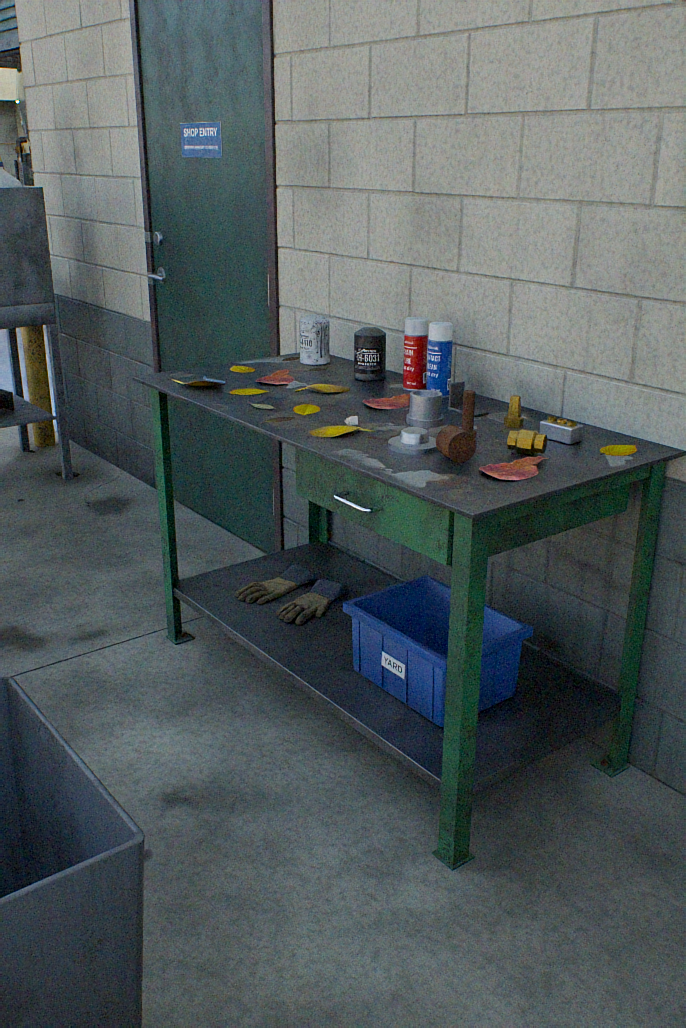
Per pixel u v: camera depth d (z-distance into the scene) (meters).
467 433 2.067
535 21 2.260
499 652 2.361
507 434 2.294
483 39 2.391
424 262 2.737
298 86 3.022
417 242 2.743
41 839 1.721
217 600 2.983
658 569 2.315
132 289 4.283
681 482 2.215
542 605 2.657
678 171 2.047
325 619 2.865
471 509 1.815
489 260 2.536
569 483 1.958
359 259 2.972
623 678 2.445
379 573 3.177
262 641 2.736
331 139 2.949
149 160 3.898
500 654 2.366
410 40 2.597
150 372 4.318
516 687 2.462
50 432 5.192
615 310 2.253
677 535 2.250
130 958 1.397
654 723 2.428
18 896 1.232
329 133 2.956
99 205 4.367
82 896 1.298
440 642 2.675
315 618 2.871
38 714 1.625
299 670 2.585
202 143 3.543
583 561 2.501
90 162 4.346
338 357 3.135
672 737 2.392
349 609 2.503
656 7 2.012
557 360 2.425
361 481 2.104
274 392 2.683
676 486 2.224
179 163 3.712
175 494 4.383
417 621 2.696
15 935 1.250
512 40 2.321
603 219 2.225
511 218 2.444
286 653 2.671
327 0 2.827
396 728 2.327
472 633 1.956
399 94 2.670
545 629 2.668
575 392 2.400
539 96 2.293
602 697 2.461
